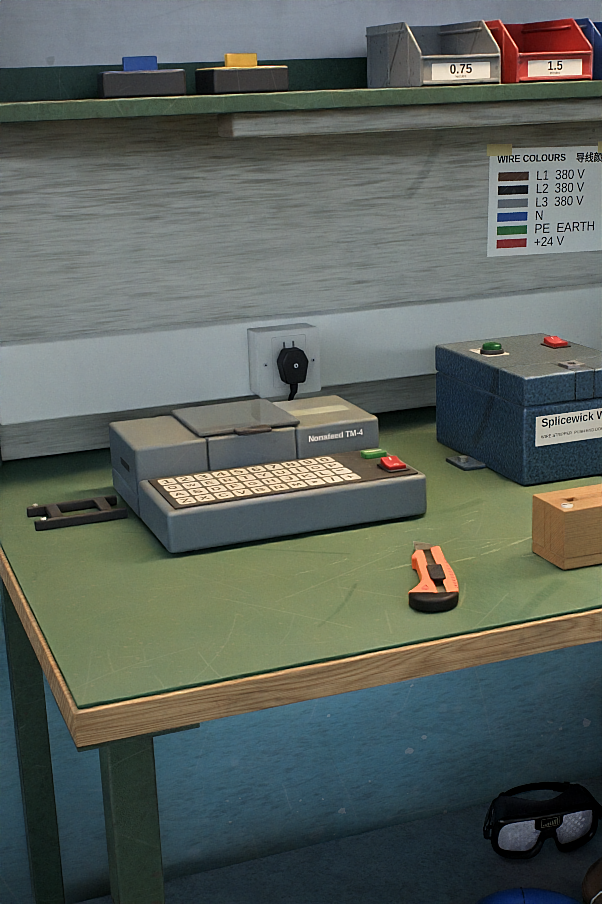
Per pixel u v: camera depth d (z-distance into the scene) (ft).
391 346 5.918
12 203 5.291
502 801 6.299
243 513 4.395
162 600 3.995
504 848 6.319
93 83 5.307
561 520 4.083
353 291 5.912
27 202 5.311
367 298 5.945
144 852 3.633
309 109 4.825
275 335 5.547
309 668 3.529
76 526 4.710
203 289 5.661
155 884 3.670
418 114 5.117
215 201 5.587
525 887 6.106
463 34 5.351
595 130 6.153
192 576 4.183
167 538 4.338
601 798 6.834
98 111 4.554
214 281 5.670
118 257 5.497
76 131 5.313
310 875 6.261
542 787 6.502
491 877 6.192
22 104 4.459
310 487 4.486
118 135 5.376
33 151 5.272
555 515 4.114
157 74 4.904
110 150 5.379
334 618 3.811
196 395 5.644
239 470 4.718
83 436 5.628
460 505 4.783
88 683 3.450
